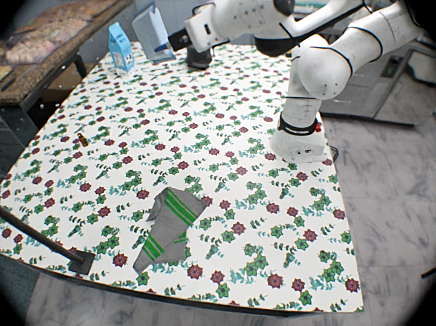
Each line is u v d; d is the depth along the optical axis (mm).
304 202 692
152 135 883
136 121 937
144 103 1016
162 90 1081
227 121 935
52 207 679
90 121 942
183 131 897
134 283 546
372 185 1610
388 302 1100
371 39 473
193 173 765
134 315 1101
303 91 650
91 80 1159
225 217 662
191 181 744
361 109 1920
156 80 1140
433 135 1973
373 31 466
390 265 1235
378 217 1443
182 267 573
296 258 585
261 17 366
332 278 548
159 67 1227
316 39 567
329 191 717
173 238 619
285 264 576
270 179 748
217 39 430
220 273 564
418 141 1913
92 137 879
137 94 1063
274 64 1246
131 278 553
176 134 886
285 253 594
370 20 469
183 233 625
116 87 1106
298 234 628
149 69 1215
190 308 1131
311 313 681
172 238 619
